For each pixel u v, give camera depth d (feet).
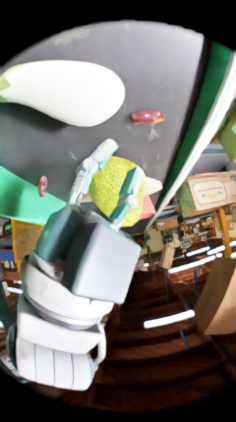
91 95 0.237
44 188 0.908
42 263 0.188
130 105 0.503
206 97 0.402
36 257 0.196
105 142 0.345
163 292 13.417
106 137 0.724
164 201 2.174
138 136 0.766
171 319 6.131
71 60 0.168
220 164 2.625
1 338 4.841
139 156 1.007
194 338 5.115
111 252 0.200
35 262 0.192
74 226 0.231
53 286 0.167
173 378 1.958
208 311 1.881
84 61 0.195
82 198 1.505
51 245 0.201
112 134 0.708
